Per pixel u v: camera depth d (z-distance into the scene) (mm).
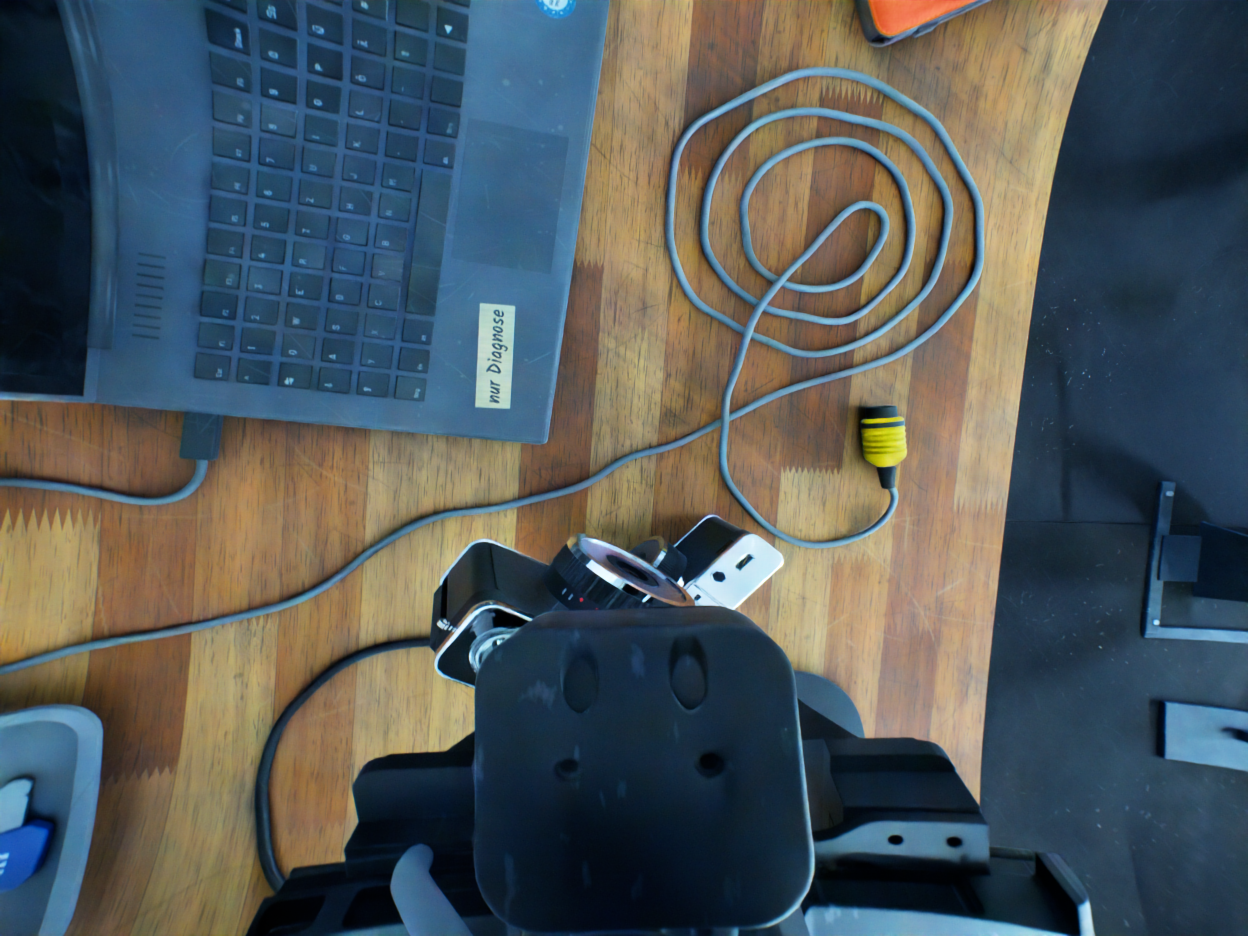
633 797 100
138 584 381
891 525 473
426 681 418
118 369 355
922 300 458
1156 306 1497
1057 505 1499
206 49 351
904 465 470
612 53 404
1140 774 1598
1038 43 458
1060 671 1541
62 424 367
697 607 127
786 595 462
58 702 381
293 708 398
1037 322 1444
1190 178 1475
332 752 411
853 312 452
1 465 364
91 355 348
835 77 433
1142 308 1491
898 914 155
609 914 98
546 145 386
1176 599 1582
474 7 373
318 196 364
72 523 372
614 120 408
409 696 417
